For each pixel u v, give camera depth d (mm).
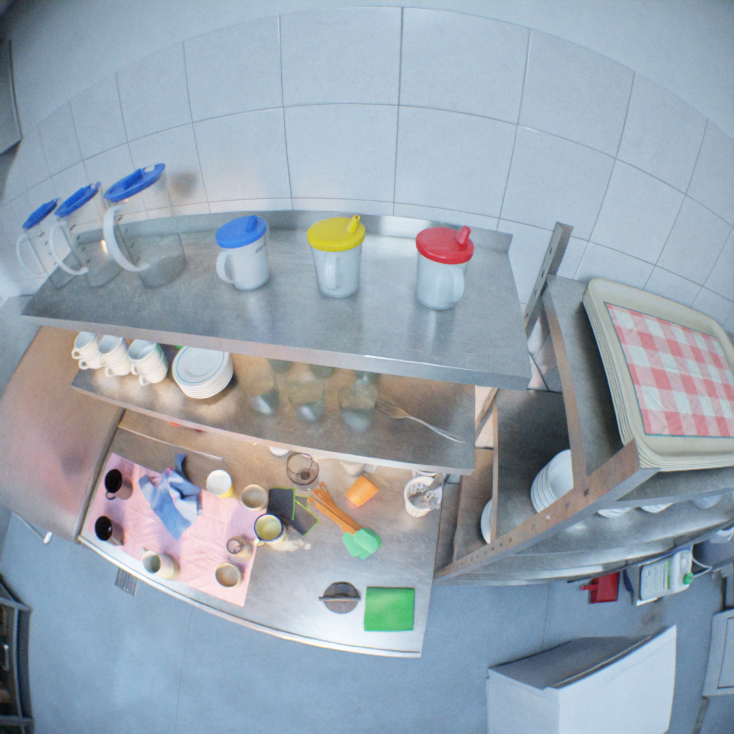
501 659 1291
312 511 1064
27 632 815
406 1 265
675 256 480
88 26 191
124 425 1205
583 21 214
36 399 728
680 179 357
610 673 590
